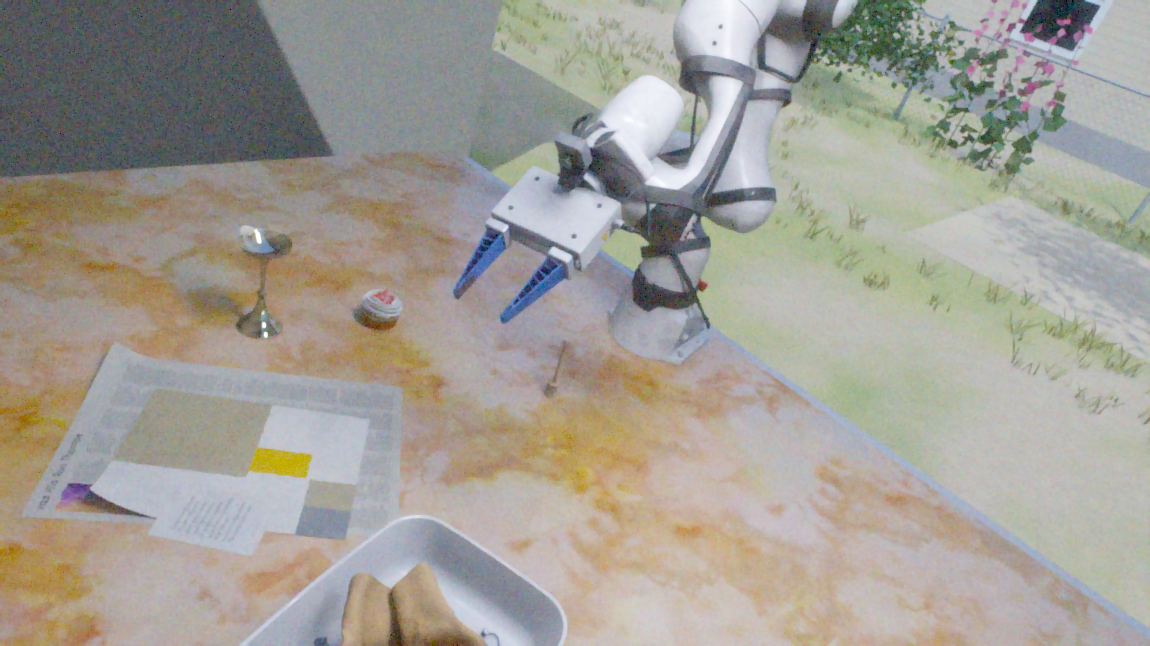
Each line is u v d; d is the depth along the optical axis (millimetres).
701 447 1220
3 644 686
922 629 1021
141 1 2556
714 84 983
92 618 728
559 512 1014
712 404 1333
